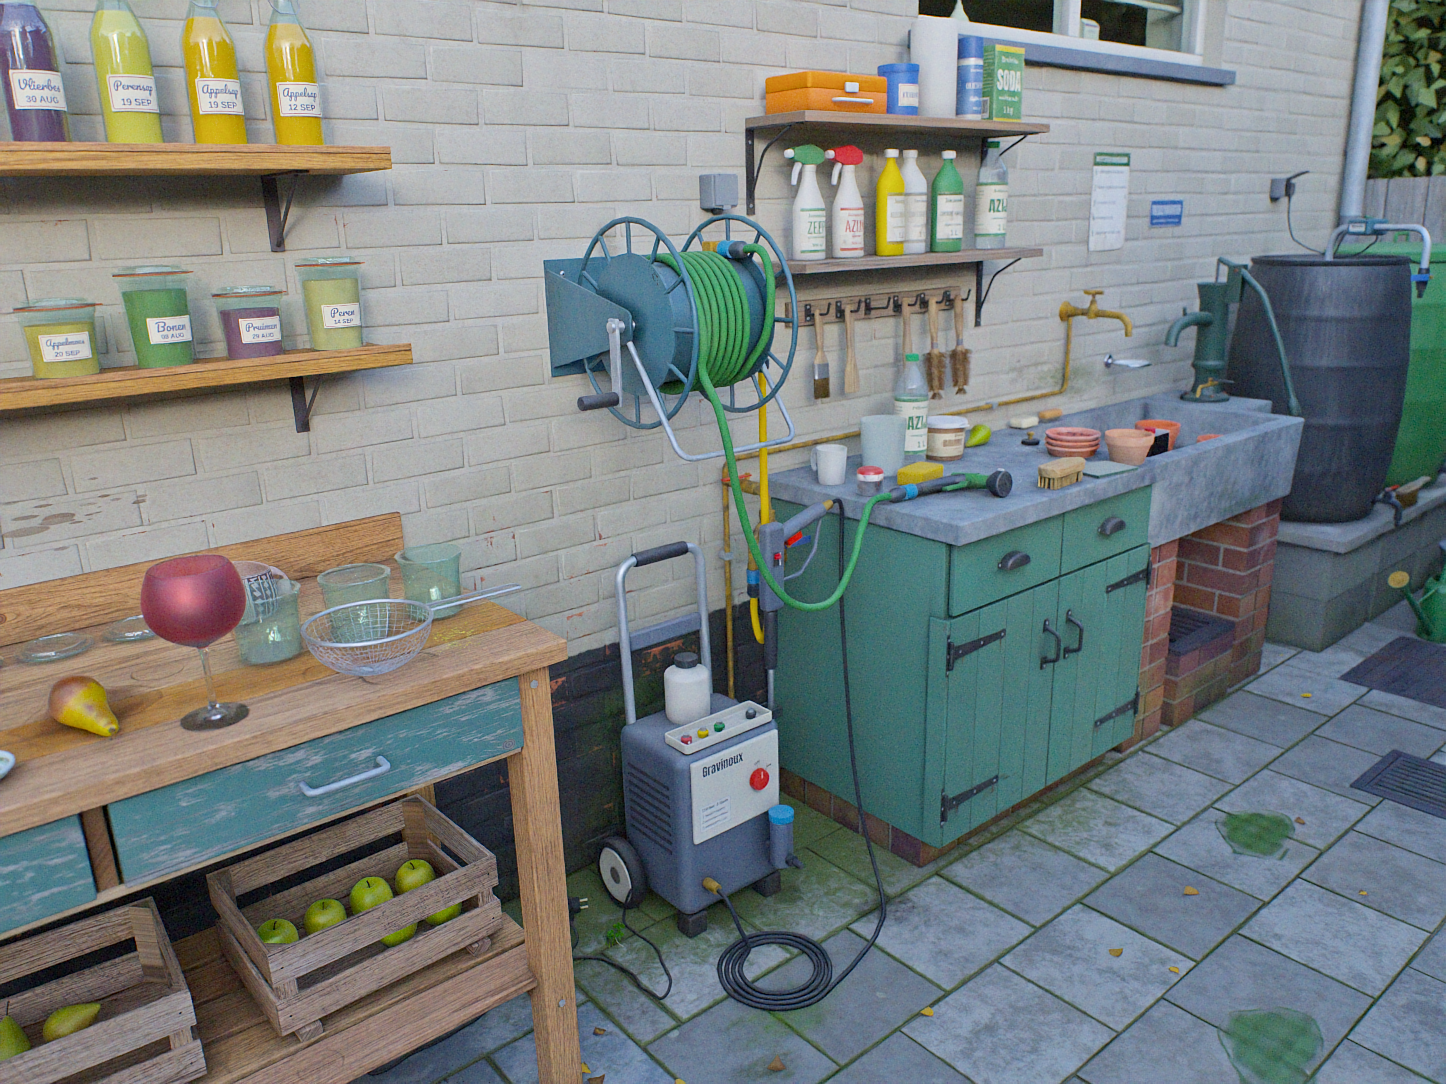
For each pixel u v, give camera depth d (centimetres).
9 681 158.0
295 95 171.4
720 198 239.3
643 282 200.2
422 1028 174.2
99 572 178.5
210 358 182.3
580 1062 193.0
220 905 182.3
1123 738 295.7
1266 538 341.7
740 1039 205.8
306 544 199.8
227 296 171.7
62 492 174.3
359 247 196.8
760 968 225.1
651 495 251.7
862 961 226.5
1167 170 363.0
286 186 186.4
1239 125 387.3
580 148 221.2
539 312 223.3
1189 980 217.6
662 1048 204.0
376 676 156.4
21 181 162.0
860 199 257.5
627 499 247.4
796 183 260.0
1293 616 377.3
